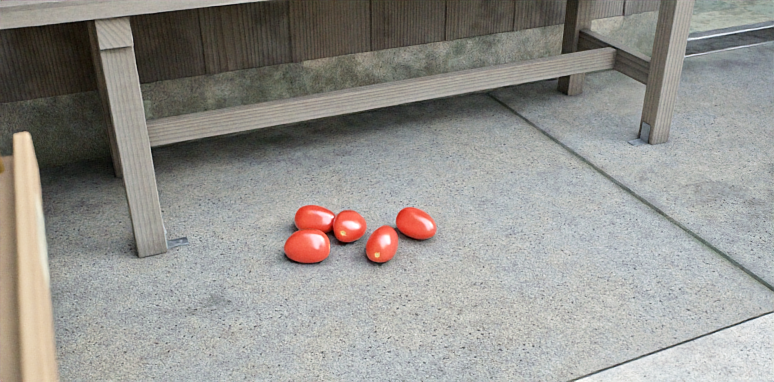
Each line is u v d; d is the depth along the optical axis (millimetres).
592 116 1723
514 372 999
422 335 1063
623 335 1064
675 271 1199
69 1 995
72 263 1211
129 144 1133
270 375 992
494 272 1195
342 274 1188
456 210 1359
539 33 1841
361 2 1617
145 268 1200
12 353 350
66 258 1223
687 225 1318
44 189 1419
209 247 1252
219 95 1578
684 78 1933
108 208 1360
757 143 1604
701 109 1760
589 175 1476
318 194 1407
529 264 1214
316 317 1096
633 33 1962
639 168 1503
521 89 1863
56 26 1392
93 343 1045
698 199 1397
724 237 1286
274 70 1604
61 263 1211
